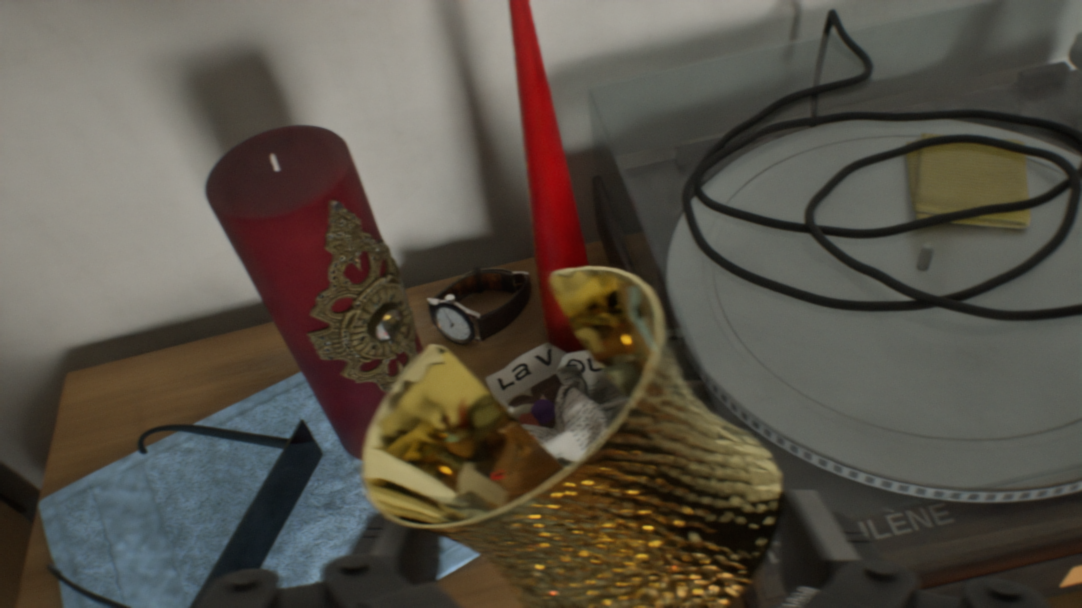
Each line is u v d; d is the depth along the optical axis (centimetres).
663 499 17.1
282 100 61.2
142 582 55.3
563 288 19.2
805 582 17.5
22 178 61.4
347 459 59.5
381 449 18.9
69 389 68.3
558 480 15.0
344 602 14.7
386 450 19.0
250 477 59.6
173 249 68.4
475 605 51.6
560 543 16.8
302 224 42.9
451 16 59.4
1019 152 48.2
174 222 66.6
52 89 57.3
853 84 54.6
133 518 58.6
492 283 68.3
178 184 64.3
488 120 66.0
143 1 54.5
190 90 59.3
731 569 18.3
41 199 62.9
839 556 16.1
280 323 49.0
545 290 59.4
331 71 60.5
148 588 54.9
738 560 18.3
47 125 59.0
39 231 64.7
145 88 58.5
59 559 57.2
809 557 17.1
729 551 18.2
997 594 14.3
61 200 63.3
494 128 66.6
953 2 67.1
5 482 83.8
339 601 14.8
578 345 62.8
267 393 64.5
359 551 17.7
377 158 66.3
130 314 72.2
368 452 18.6
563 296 19.3
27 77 56.3
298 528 56.3
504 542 16.7
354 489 57.7
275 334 69.2
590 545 17.1
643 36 63.6
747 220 47.6
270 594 15.0
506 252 76.0
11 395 75.9
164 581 55.1
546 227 55.0
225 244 69.1
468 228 73.2
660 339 15.9
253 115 61.6
